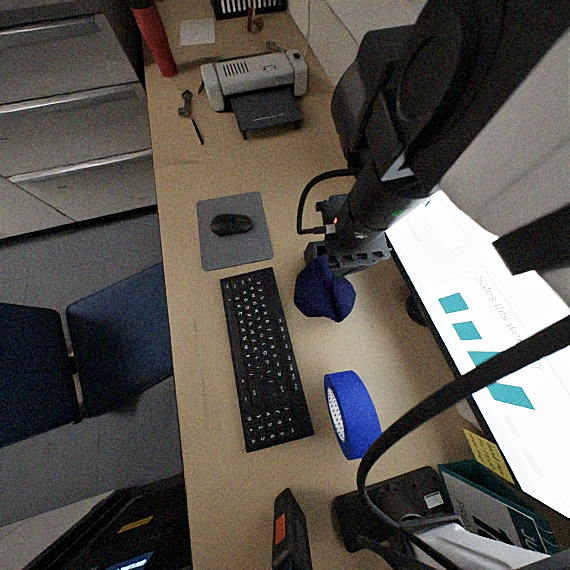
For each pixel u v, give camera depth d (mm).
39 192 1055
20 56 650
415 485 331
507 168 65
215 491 338
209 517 327
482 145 69
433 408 77
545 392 197
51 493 920
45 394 553
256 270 454
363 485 142
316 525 323
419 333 420
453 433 362
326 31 661
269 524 324
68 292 1238
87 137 895
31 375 545
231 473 346
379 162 110
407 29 121
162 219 519
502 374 59
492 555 136
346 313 362
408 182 127
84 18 612
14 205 1082
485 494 280
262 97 622
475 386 65
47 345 617
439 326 303
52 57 669
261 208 523
